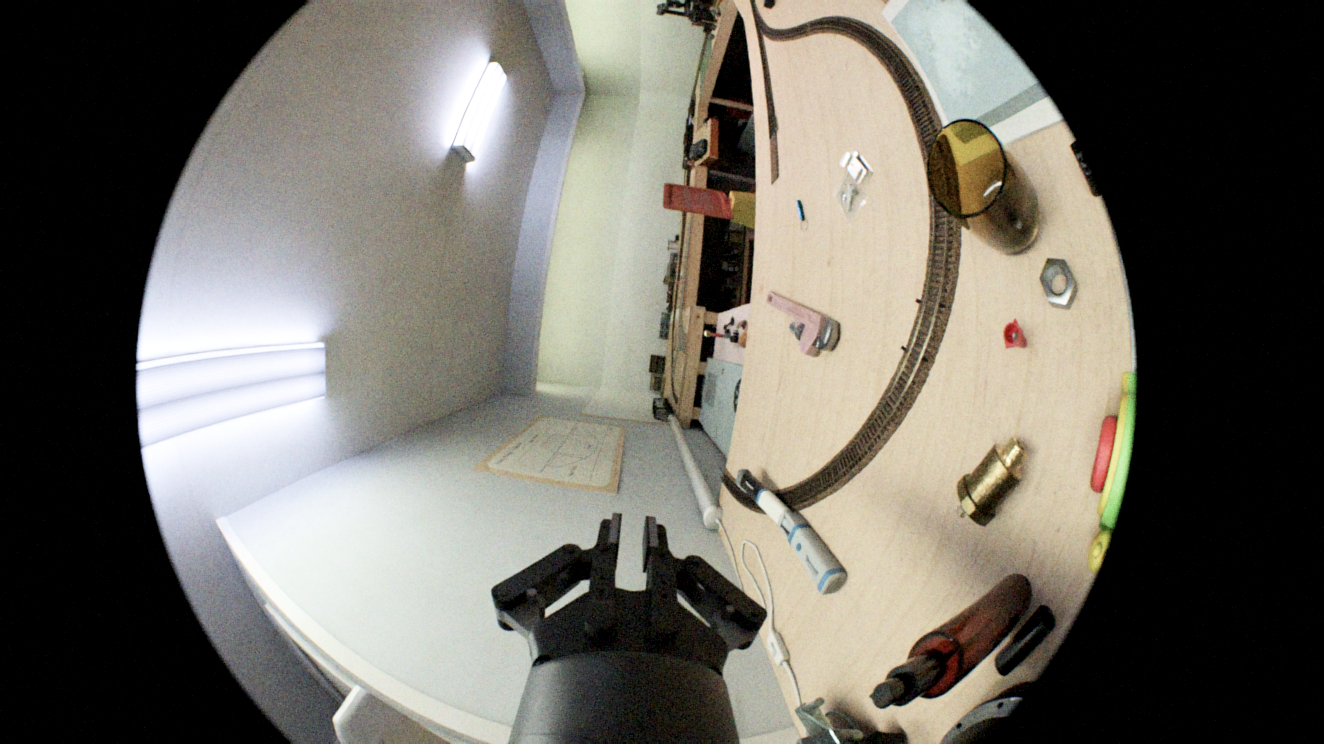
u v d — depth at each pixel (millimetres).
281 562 240
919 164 176
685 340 1806
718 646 93
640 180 2745
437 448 1028
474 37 701
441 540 549
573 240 2848
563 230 2835
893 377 252
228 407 240
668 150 2695
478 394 1813
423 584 405
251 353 316
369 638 234
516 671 293
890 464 243
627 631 101
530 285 2093
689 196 1032
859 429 302
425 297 1149
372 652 213
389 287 900
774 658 310
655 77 2237
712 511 761
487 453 1088
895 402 246
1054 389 63
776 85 492
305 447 547
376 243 769
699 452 1430
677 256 2771
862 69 199
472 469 933
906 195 210
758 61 570
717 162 2726
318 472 588
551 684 59
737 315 1373
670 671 63
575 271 2887
